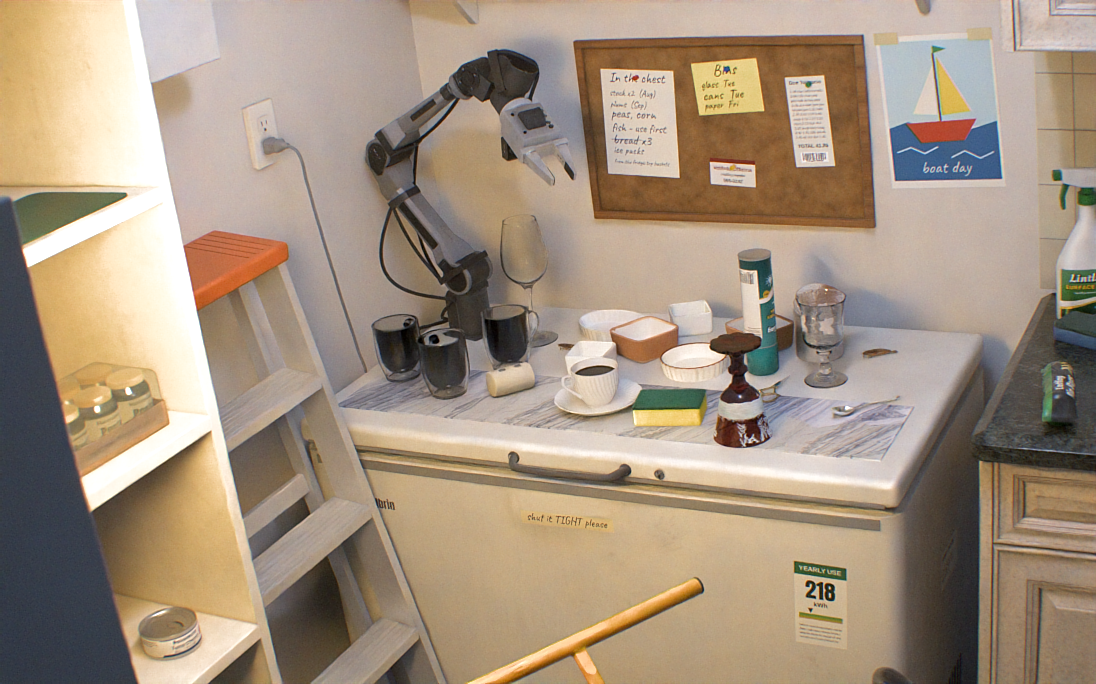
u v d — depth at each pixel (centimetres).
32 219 181.3
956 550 257.3
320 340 285.0
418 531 265.2
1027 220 261.2
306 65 275.0
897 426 234.5
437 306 320.7
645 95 285.8
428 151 313.4
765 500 230.9
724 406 234.8
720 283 295.0
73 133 192.9
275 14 265.7
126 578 223.0
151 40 219.9
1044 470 215.6
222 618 215.0
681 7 276.5
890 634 228.5
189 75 247.1
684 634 246.7
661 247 298.0
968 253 268.8
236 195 260.4
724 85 277.5
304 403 257.2
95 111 189.5
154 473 210.5
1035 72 249.6
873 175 271.7
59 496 71.2
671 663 250.3
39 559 70.7
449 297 294.6
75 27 185.8
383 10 295.2
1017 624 227.0
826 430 236.6
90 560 73.1
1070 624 222.6
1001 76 253.6
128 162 190.1
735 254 291.0
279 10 266.6
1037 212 259.8
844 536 225.4
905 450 227.1
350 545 274.4
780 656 239.4
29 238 172.7
